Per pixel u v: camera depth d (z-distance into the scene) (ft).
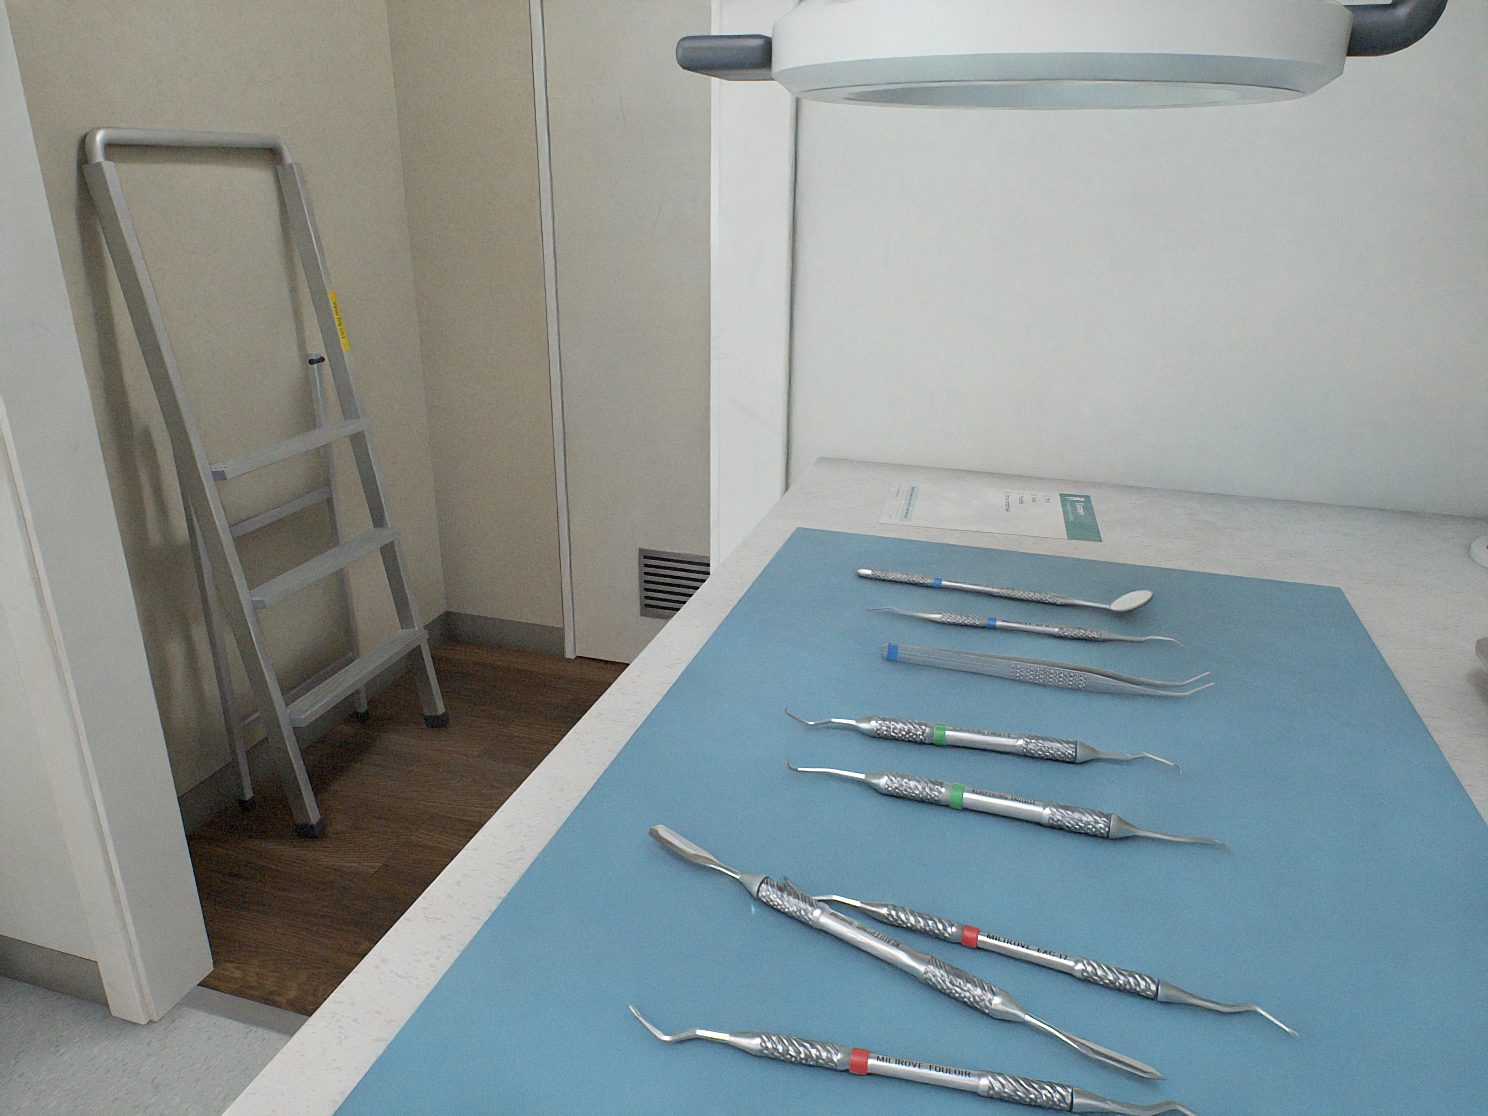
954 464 2.763
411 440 7.666
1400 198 2.270
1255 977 1.020
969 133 2.478
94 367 5.069
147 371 5.368
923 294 2.636
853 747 1.413
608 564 7.818
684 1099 0.879
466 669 7.999
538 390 7.471
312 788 6.465
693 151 6.585
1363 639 1.761
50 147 4.723
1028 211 2.498
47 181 4.728
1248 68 0.972
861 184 2.589
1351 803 1.304
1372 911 1.114
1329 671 1.647
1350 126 2.252
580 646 8.151
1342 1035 0.953
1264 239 2.373
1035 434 2.674
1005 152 2.469
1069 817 1.229
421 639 6.814
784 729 1.455
